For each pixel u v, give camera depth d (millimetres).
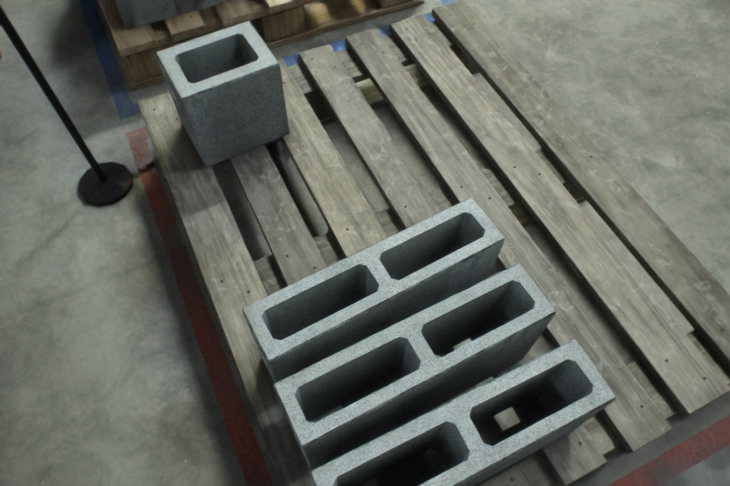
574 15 1643
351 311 777
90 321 1123
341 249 1056
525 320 774
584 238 1070
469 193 1121
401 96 1259
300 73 1322
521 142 1193
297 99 1249
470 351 749
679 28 1619
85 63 1508
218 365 1079
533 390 857
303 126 1208
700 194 1309
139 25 1365
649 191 1312
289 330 875
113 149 1355
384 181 1134
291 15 1493
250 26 1087
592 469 854
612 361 943
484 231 852
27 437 1005
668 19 1639
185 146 1174
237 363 932
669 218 1273
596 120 1426
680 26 1623
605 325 1134
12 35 938
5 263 1188
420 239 862
